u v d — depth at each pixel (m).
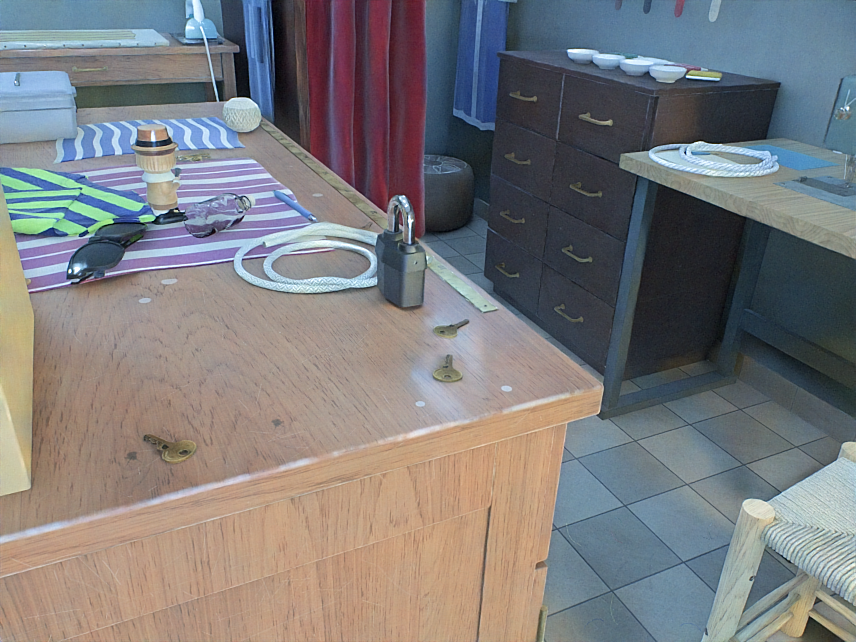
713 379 2.238
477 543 0.608
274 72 2.485
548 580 1.532
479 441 0.542
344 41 2.216
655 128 1.866
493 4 3.091
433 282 0.746
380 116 2.372
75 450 0.481
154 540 0.462
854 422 1.957
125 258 0.777
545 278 2.408
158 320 0.652
